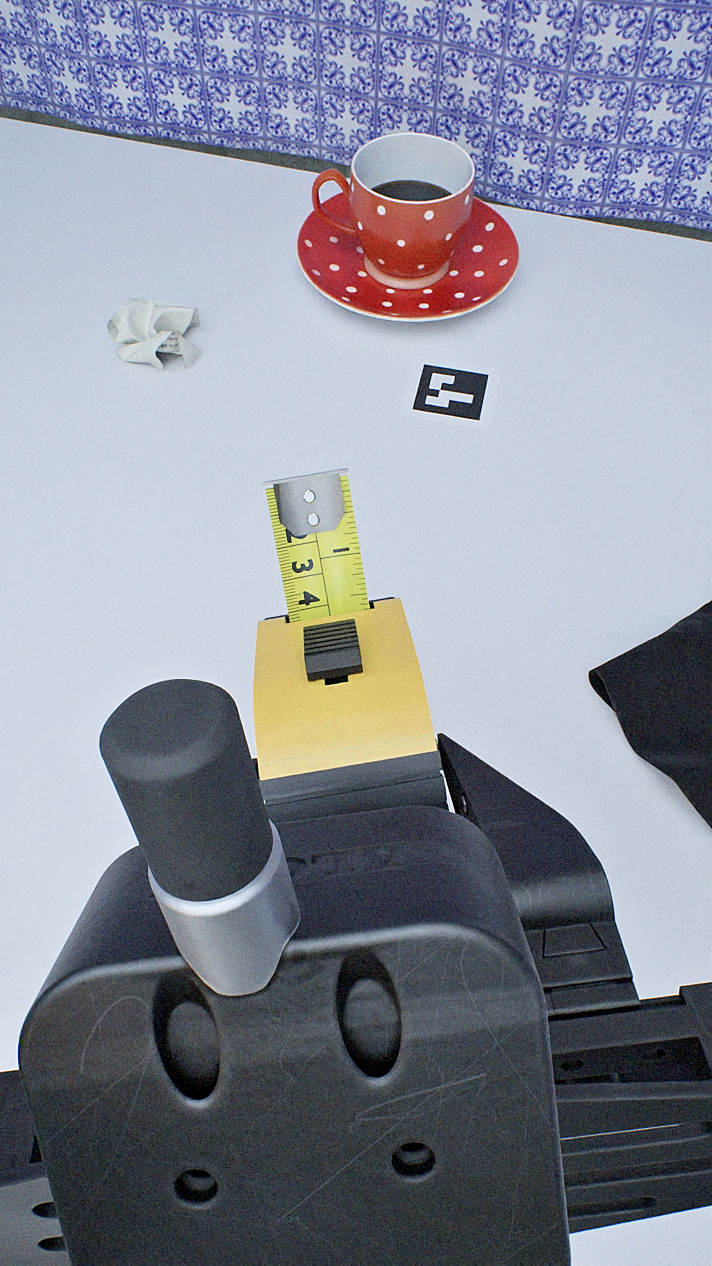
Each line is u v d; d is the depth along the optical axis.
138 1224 0.085
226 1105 0.082
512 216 0.696
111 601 0.500
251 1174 0.083
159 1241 0.085
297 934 0.079
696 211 0.684
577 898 0.181
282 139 0.725
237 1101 0.082
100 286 0.641
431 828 0.096
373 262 0.625
